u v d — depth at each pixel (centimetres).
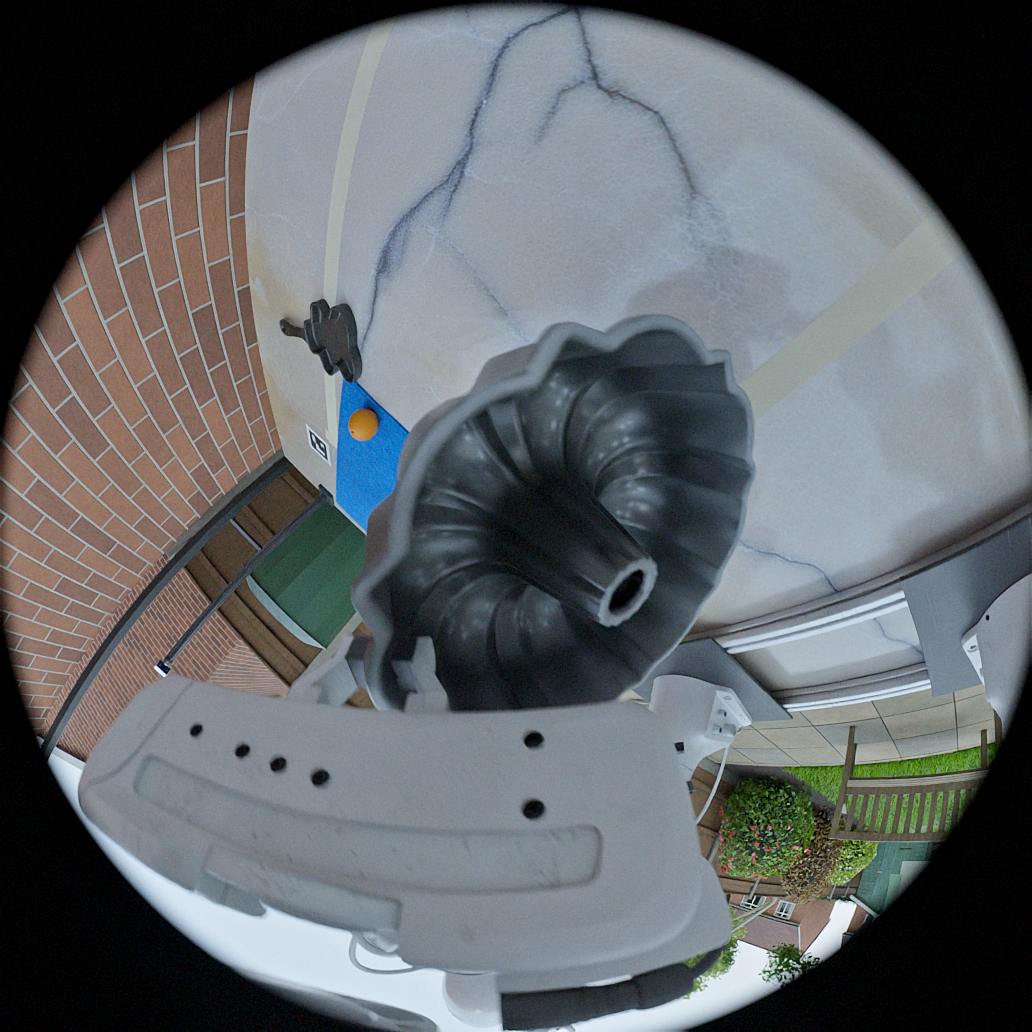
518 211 20.6
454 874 5.0
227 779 5.7
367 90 13.1
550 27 6.5
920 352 11.1
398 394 45.1
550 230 20.9
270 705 8.6
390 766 7.4
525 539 19.5
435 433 8.4
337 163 20.9
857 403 16.9
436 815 6.2
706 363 12.8
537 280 24.8
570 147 14.9
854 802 113.9
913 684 23.0
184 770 5.4
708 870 5.1
